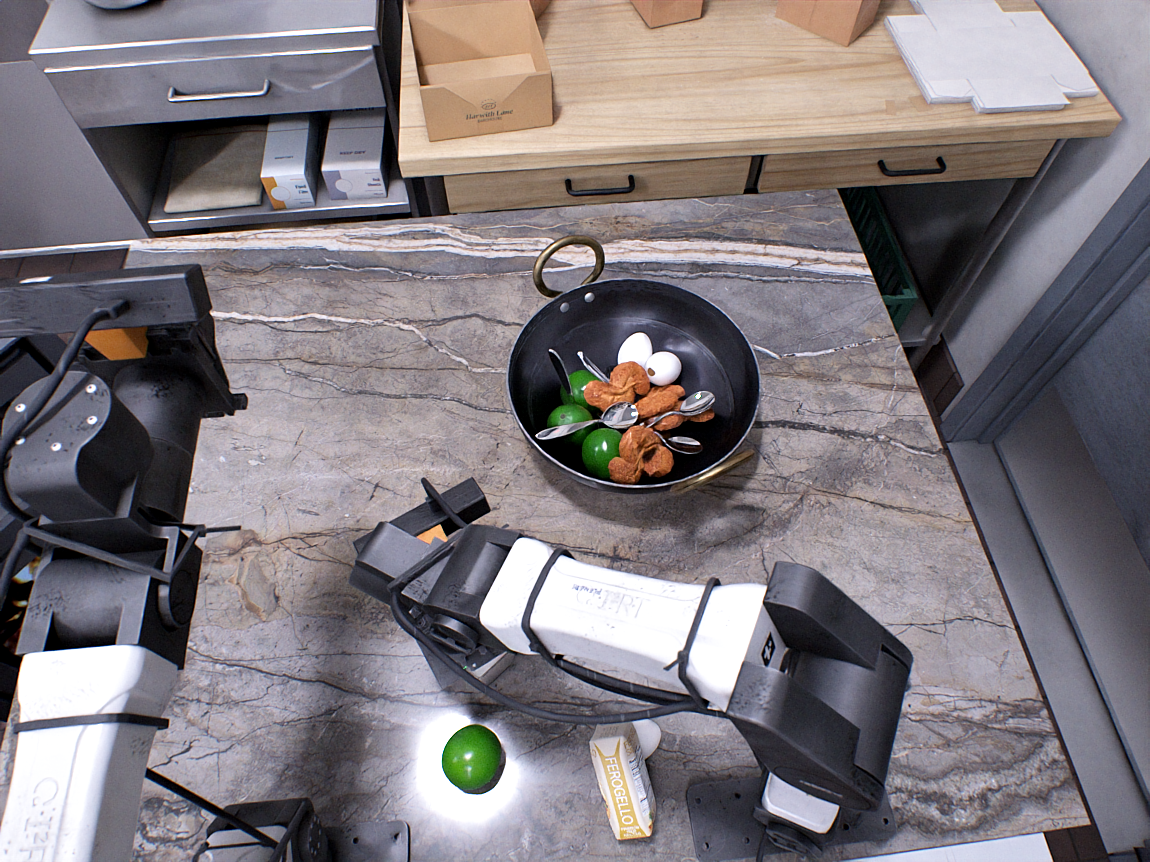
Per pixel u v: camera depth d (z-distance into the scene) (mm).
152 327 488
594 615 454
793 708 379
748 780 757
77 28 1386
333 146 1732
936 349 1995
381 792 759
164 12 1411
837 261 1132
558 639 479
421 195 1864
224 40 1373
